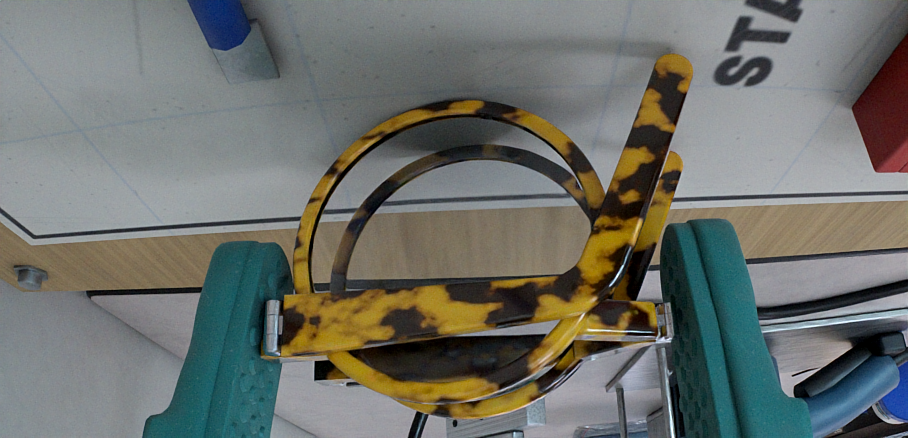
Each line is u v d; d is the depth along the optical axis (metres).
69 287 0.189
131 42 0.091
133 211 0.143
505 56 0.102
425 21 0.094
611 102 0.114
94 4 0.082
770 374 0.083
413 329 0.092
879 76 0.103
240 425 0.091
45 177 0.125
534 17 0.094
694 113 0.118
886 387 0.392
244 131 0.117
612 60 0.103
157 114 0.109
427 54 0.101
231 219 0.150
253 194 0.140
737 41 0.098
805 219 0.165
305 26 0.093
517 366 0.090
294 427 0.649
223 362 0.093
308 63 0.101
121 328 0.315
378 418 0.590
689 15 0.093
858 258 0.267
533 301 0.090
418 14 0.092
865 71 0.103
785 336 0.374
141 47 0.092
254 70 0.098
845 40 0.096
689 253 0.098
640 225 0.090
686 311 0.096
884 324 0.375
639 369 0.423
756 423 0.078
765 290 0.300
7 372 0.212
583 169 0.100
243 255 0.106
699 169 0.138
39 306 0.240
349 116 0.115
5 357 0.212
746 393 0.081
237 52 0.093
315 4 0.089
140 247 0.163
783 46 0.098
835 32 0.094
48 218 0.143
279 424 0.597
